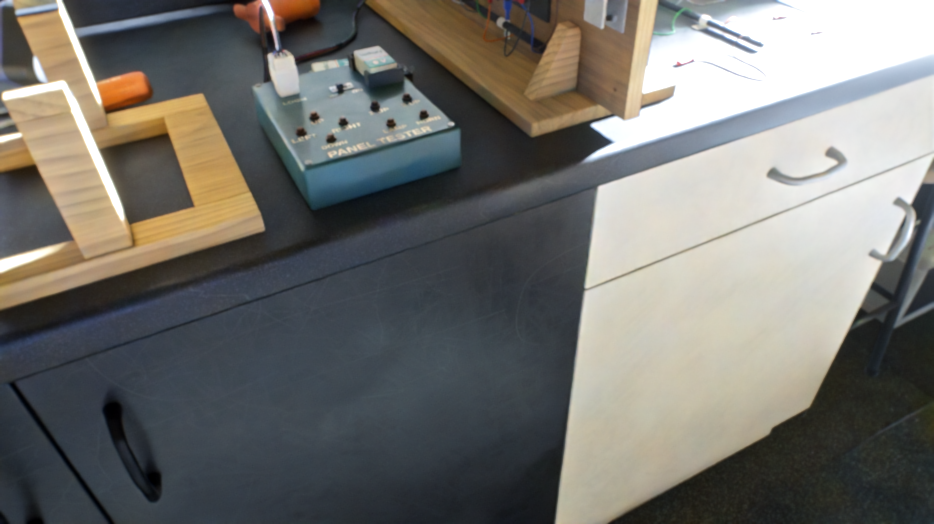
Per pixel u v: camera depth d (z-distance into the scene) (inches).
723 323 35.96
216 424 22.51
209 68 29.11
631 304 30.52
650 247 28.64
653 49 29.63
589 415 34.73
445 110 25.51
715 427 43.99
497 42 29.13
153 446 21.74
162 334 19.44
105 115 23.69
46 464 20.13
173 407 21.20
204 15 34.38
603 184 23.71
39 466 20.05
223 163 21.46
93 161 16.41
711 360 37.88
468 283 24.45
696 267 31.36
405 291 23.15
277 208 20.65
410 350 25.06
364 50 24.46
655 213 27.42
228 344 20.80
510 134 23.95
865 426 56.28
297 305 21.22
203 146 22.35
